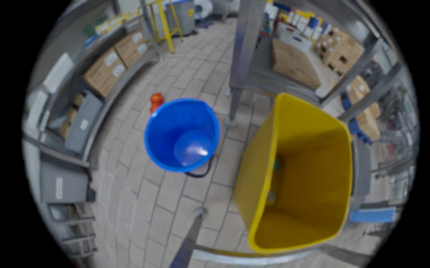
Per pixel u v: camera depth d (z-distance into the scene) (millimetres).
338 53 855
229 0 1043
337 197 176
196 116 491
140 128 631
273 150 183
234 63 509
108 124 628
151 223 417
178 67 866
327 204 200
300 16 1587
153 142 379
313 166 342
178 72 837
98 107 468
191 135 622
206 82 793
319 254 272
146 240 360
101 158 521
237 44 405
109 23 265
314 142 356
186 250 153
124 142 586
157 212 450
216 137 351
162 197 488
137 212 430
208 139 618
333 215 155
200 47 1024
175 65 879
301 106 247
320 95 512
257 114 704
